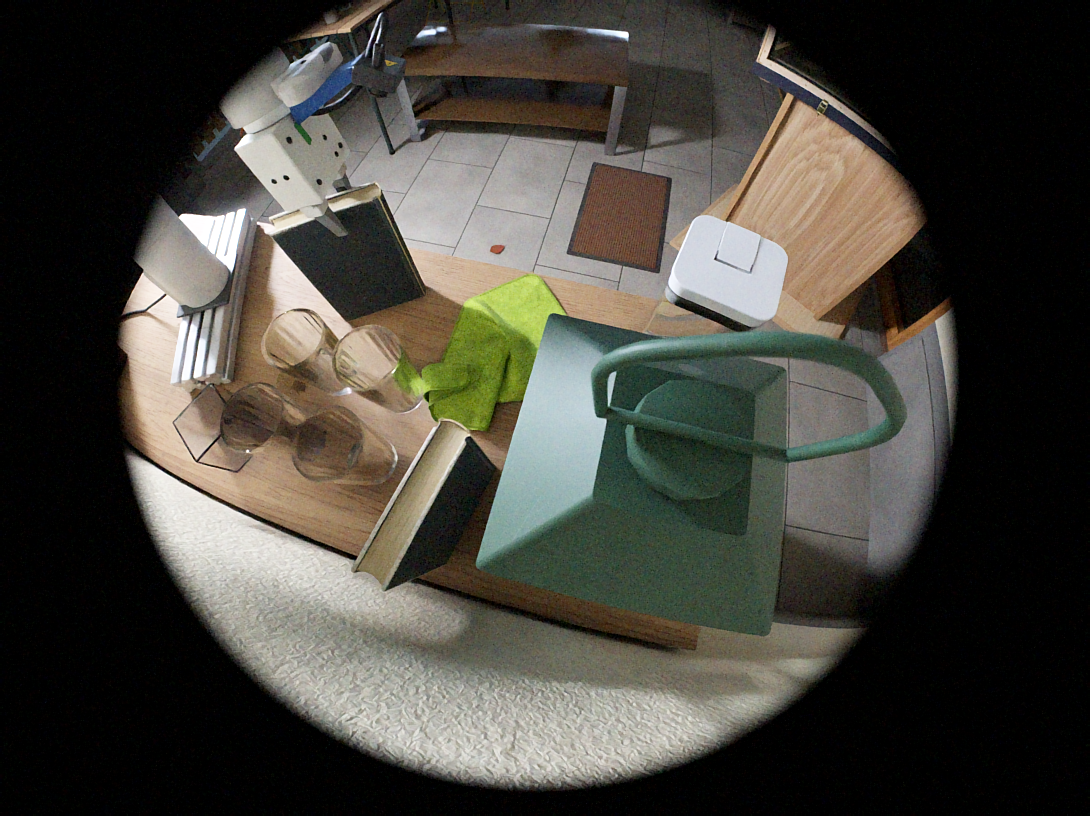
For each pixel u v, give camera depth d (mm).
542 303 562
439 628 294
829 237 1302
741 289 327
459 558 427
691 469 145
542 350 230
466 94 2002
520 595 412
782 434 205
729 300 322
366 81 258
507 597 411
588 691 240
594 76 1605
